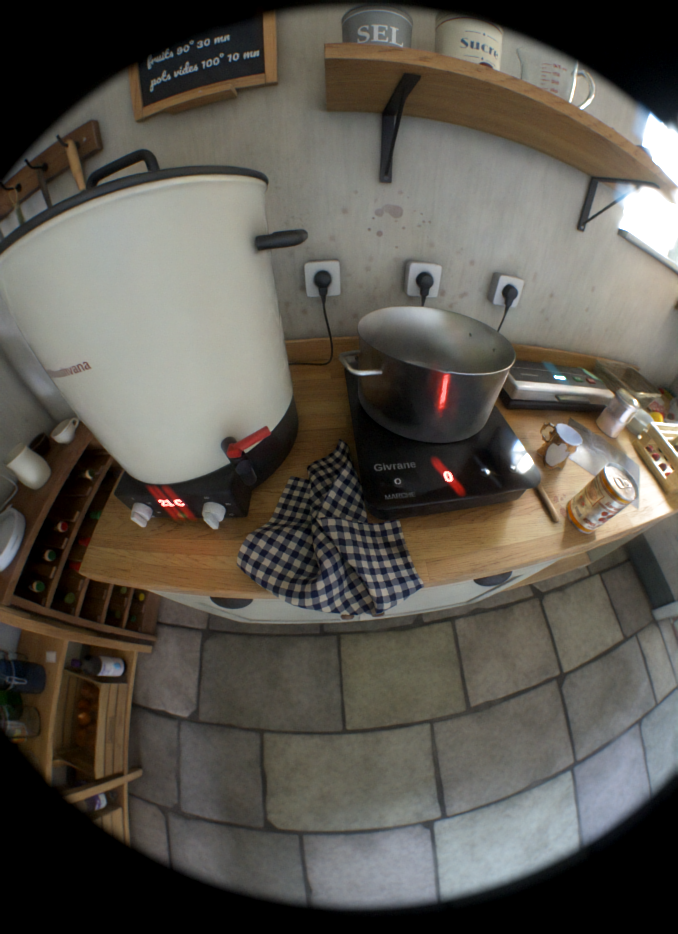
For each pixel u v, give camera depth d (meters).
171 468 0.276
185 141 0.246
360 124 0.277
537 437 0.492
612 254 0.430
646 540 0.972
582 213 0.364
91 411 0.193
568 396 0.507
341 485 0.371
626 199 0.303
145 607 0.852
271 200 0.381
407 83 0.156
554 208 0.376
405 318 0.469
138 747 0.517
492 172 0.339
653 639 0.737
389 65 0.124
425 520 0.372
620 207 0.325
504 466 0.361
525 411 0.550
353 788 0.541
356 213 0.421
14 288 0.085
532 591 1.040
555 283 0.527
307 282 0.504
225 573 0.313
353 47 0.100
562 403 0.534
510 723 0.665
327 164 0.337
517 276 0.525
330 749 0.647
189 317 0.187
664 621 0.776
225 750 0.600
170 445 0.253
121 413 0.202
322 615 0.753
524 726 0.644
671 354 0.663
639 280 0.467
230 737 0.640
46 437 0.586
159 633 0.878
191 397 0.233
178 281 0.162
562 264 0.483
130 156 0.119
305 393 0.575
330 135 0.292
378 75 0.146
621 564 1.059
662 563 0.843
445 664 0.863
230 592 0.297
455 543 0.347
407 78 0.145
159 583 0.292
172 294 0.164
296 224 0.428
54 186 0.194
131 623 0.793
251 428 0.319
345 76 0.149
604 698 0.632
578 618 0.914
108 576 0.285
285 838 0.377
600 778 0.385
